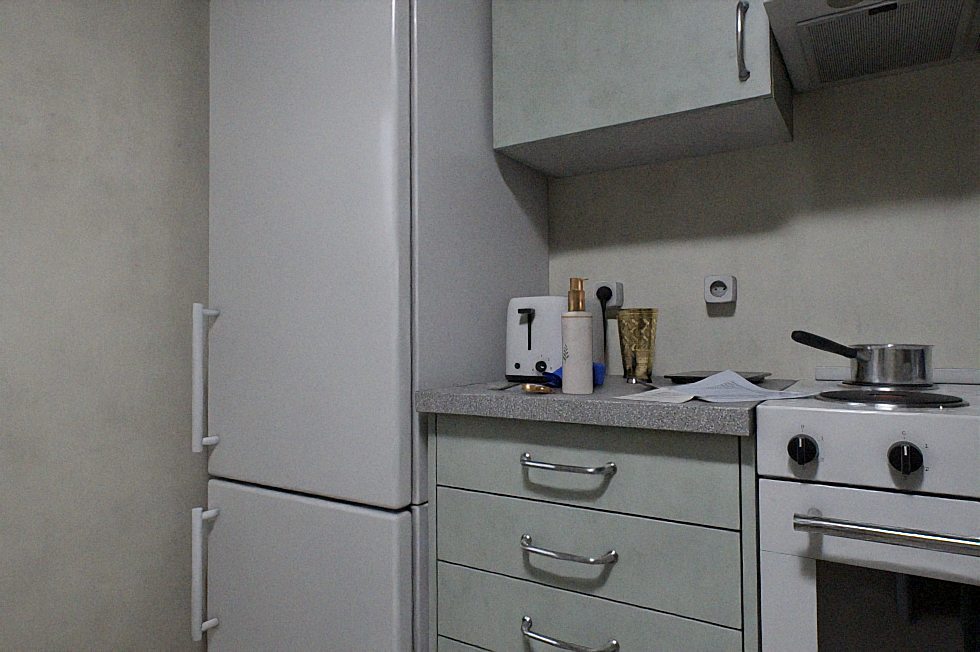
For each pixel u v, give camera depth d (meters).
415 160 1.238
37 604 1.288
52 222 1.326
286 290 1.341
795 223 1.400
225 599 1.435
